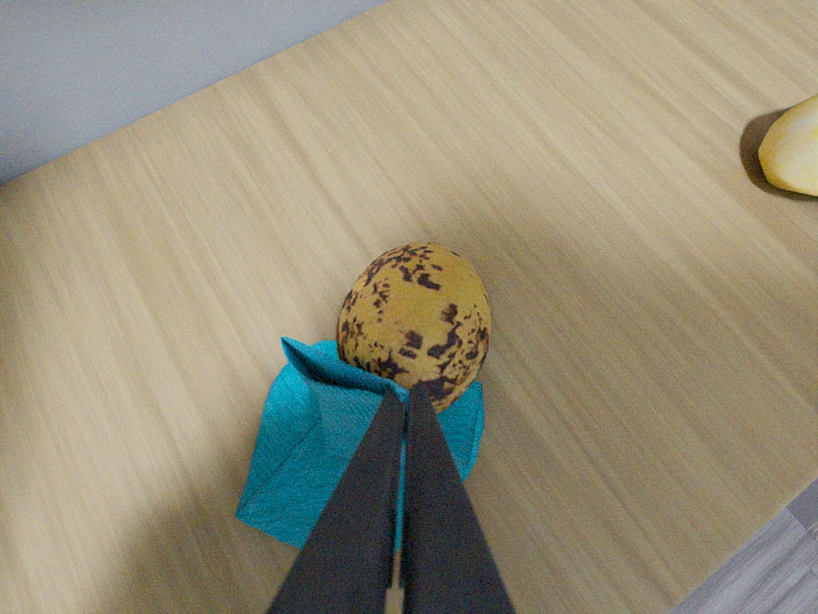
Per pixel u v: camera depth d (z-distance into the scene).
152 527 0.163
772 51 0.242
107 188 0.214
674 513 0.163
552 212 0.208
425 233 0.205
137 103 0.222
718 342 0.186
